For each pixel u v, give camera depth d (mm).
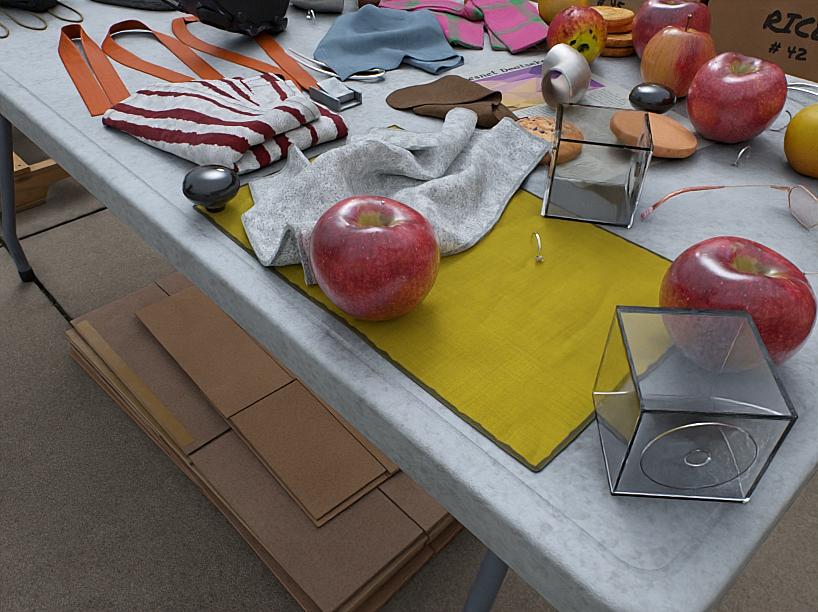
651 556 365
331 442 1233
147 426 1326
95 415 1395
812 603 1113
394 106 792
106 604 1097
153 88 768
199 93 730
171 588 1118
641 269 558
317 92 797
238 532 1195
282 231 571
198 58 901
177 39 956
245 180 663
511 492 394
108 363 1399
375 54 911
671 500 391
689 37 769
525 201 637
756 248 449
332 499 1145
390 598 1108
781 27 1808
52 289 1704
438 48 928
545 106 800
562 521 382
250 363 1377
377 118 772
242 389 1323
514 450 415
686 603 346
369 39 913
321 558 1075
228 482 1181
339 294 467
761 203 640
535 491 395
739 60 706
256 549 1122
